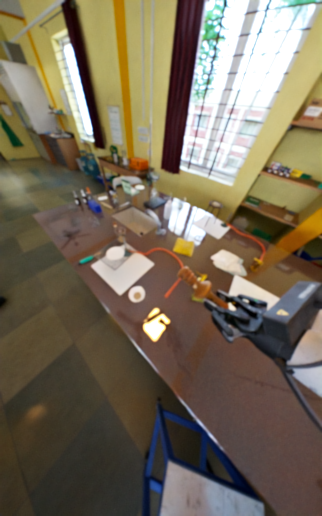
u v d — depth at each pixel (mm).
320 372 134
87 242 881
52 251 1909
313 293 156
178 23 1226
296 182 1407
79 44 1983
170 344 530
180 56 1355
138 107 2097
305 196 1732
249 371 491
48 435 843
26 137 4667
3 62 2849
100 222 1045
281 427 400
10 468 743
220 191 2012
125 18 1514
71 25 1882
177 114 1689
